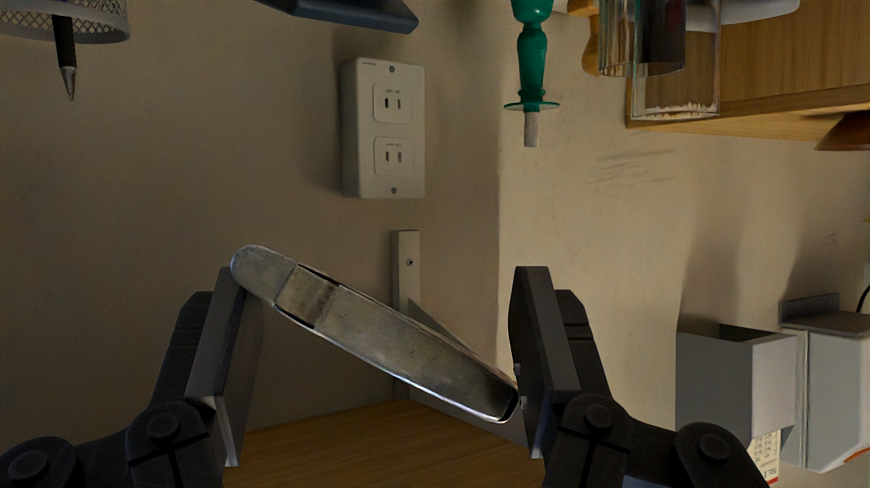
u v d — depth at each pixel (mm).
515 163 741
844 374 1004
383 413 619
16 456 113
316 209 607
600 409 123
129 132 516
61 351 499
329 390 625
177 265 541
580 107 795
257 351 157
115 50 507
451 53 683
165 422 117
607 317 844
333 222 617
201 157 547
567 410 125
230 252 564
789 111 684
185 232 543
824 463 1034
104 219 509
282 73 582
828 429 1026
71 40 394
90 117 500
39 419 494
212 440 125
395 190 613
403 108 614
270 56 575
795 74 677
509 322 167
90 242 505
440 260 690
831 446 1024
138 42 516
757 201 1024
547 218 774
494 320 737
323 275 138
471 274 714
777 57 690
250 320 149
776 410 881
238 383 138
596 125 812
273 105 579
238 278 136
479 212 716
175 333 141
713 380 886
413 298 659
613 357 854
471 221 710
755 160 1014
